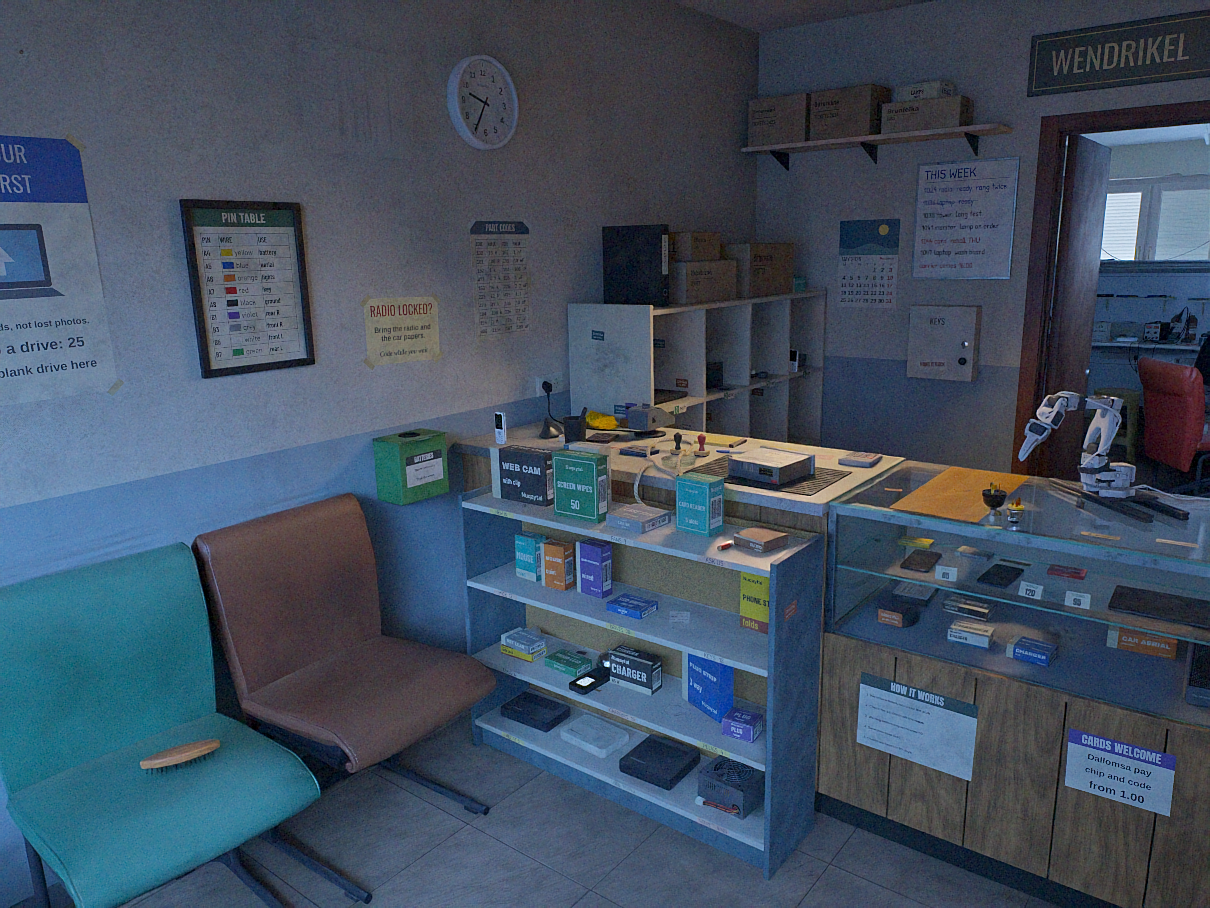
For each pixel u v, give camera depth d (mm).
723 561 2167
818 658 2354
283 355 2536
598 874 2312
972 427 4143
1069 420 4403
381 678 2374
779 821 2281
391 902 2227
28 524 2073
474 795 2660
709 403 4058
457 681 2374
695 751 2618
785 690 2208
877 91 3942
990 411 4079
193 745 1996
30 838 1796
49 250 2035
